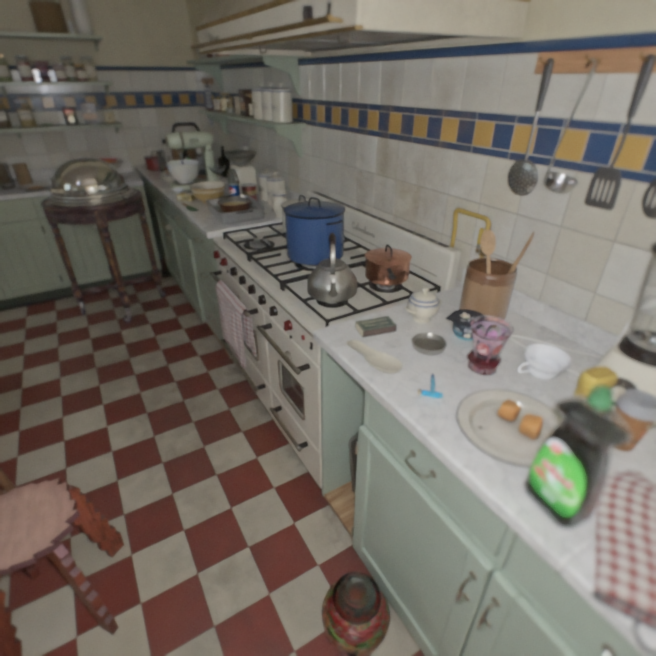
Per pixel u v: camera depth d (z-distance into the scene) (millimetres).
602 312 1156
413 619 1237
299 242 1684
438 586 1057
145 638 1355
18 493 1303
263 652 1321
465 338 1218
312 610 1424
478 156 1368
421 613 1181
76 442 2086
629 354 889
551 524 723
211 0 2925
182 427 2173
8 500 1281
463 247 1527
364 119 1819
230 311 1906
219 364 2651
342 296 1432
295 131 2294
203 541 1638
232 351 2423
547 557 692
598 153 1058
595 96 1030
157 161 3455
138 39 3333
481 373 1084
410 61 1509
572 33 1043
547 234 1234
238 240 2107
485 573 859
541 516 736
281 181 2464
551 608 750
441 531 961
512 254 1355
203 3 3066
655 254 798
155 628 1379
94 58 3248
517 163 1256
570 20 1039
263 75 2531
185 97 3673
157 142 3718
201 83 3559
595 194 1054
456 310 1263
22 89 3112
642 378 871
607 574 629
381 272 1529
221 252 2049
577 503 672
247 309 1820
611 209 1033
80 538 1650
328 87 1986
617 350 917
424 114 1519
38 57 3084
